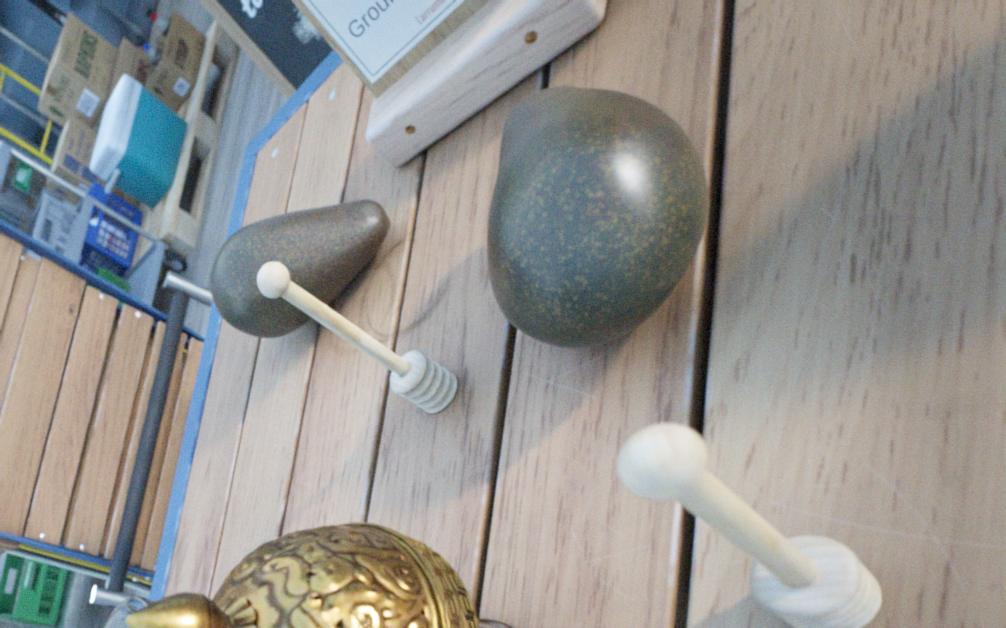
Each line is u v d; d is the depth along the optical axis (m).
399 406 0.305
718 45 0.213
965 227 0.149
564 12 0.251
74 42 2.902
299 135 0.474
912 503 0.146
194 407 0.513
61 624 2.309
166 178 2.772
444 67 0.289
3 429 0.800
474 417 0.264
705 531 0.181
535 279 0.192
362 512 0.310
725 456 0.181
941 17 0.161
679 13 0.227
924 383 0.149
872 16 0.175
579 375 0.227
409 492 0.285
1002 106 0.148
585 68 0.257
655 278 0.178
